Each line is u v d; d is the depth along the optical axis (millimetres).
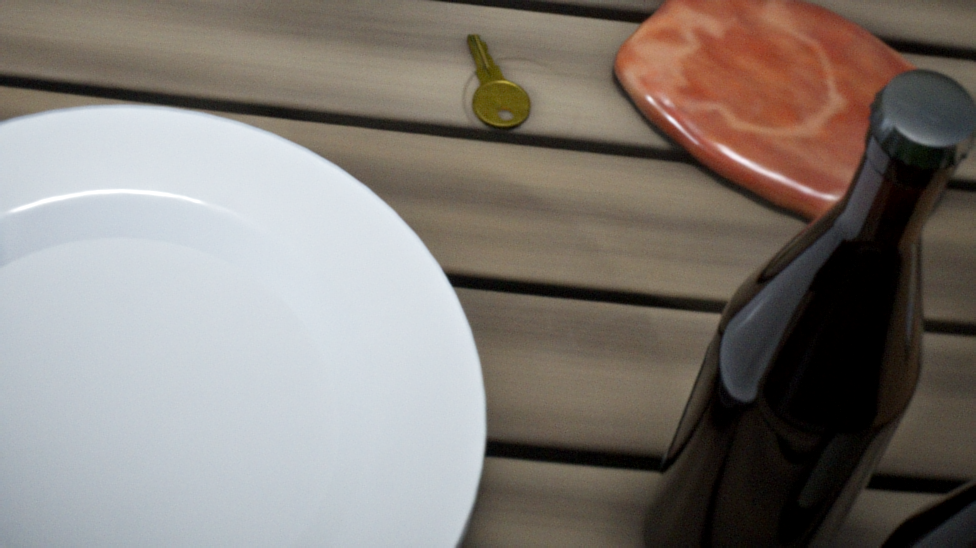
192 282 800
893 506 783
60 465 744
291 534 734
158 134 825
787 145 871
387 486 738
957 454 799
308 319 791
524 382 806
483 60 906
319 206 811
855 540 772
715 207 868
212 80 888
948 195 882
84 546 724
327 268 796
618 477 783
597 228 856
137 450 751
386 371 769
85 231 807
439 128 888
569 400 802
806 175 863
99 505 735
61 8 906
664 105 882
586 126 890
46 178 810
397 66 902
